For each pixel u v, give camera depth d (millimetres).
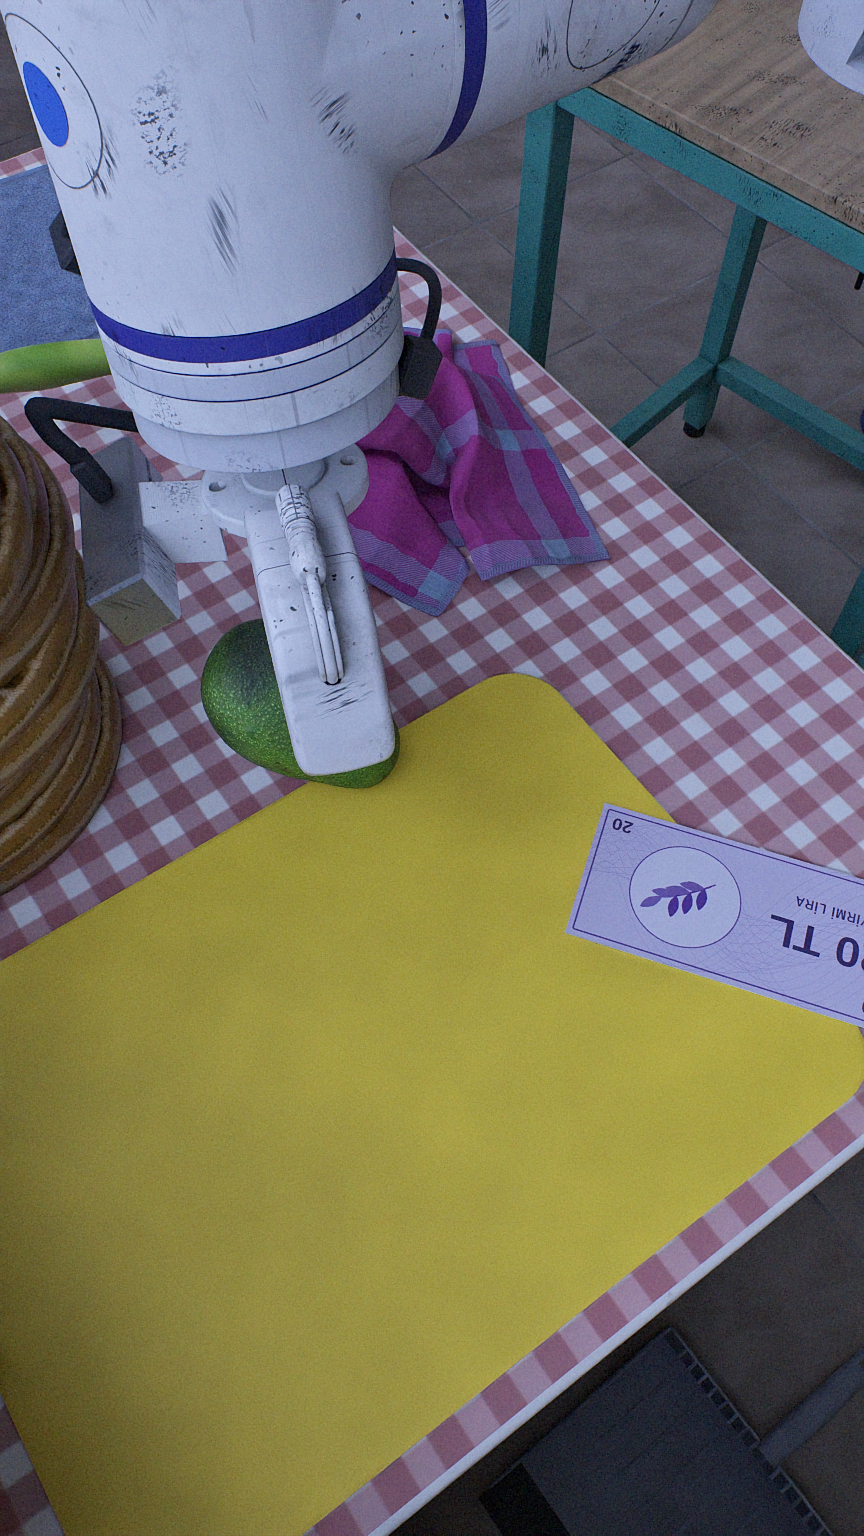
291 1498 430
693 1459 1081
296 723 416
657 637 619
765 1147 490
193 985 523
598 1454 1083
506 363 717
